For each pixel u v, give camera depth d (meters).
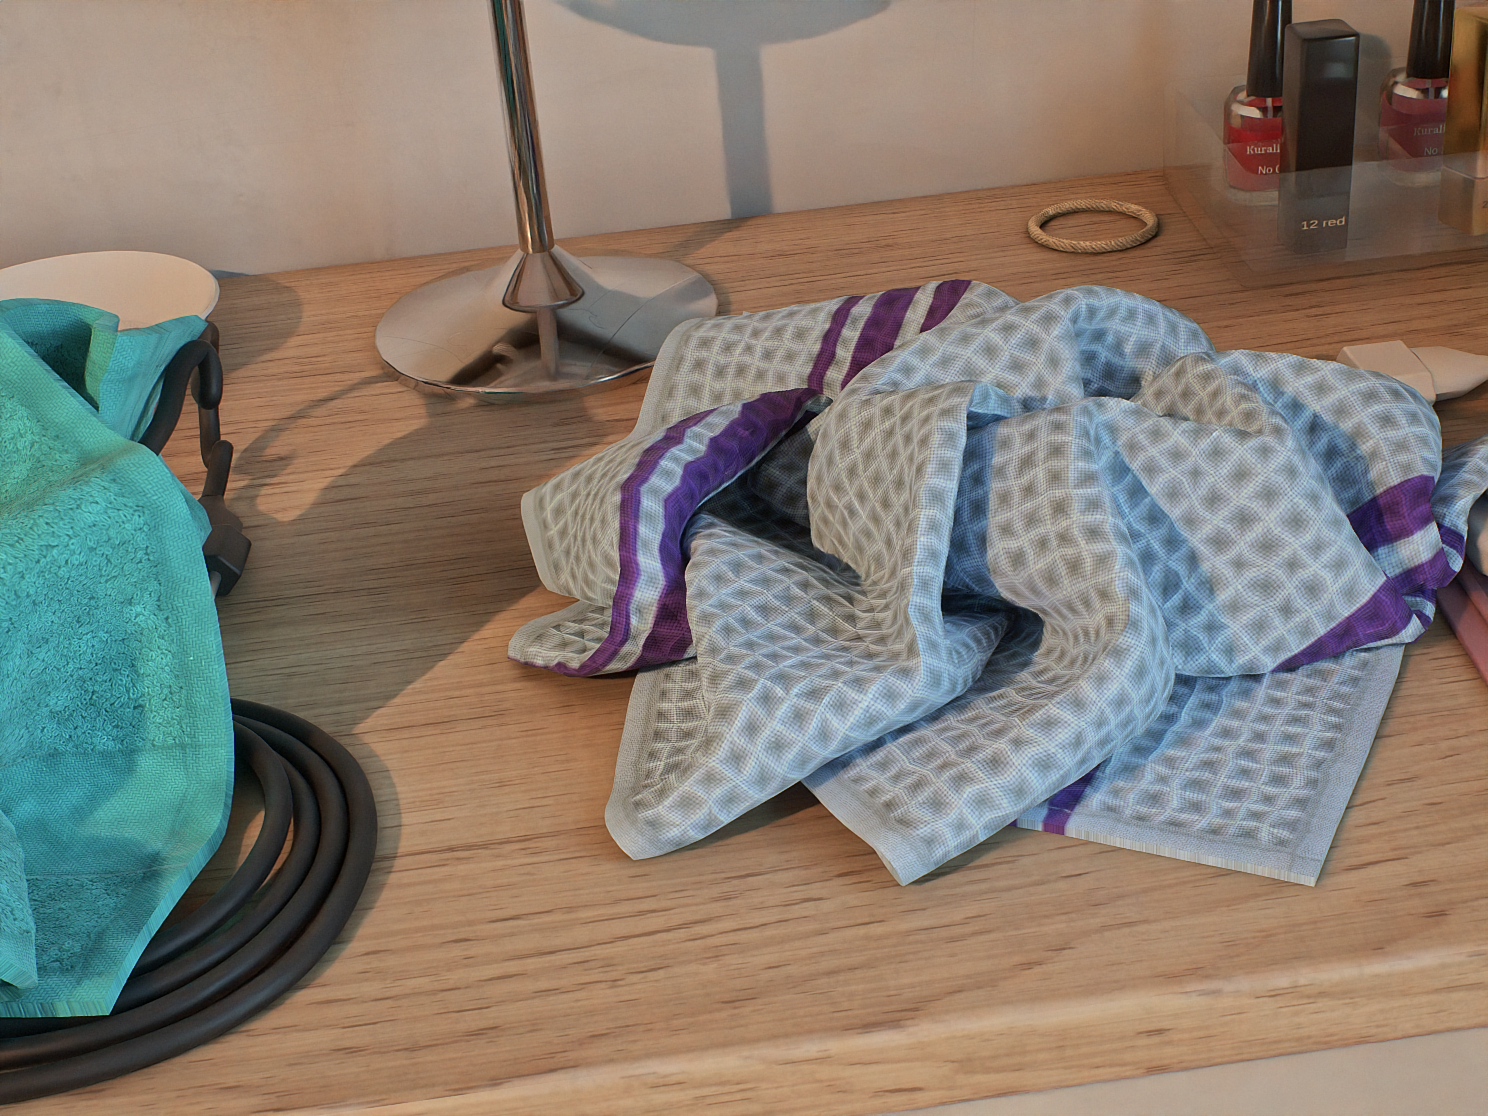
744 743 0.508
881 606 0.555
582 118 0.841
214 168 0.833
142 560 0.525
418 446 0.712
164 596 0.532
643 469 0.579
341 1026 0.477
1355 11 0.857
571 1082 0.460
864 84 0.847
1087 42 0.850
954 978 0.475
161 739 0.544
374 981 0.489
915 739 0.524
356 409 0.739
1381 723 0.543
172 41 0.809
